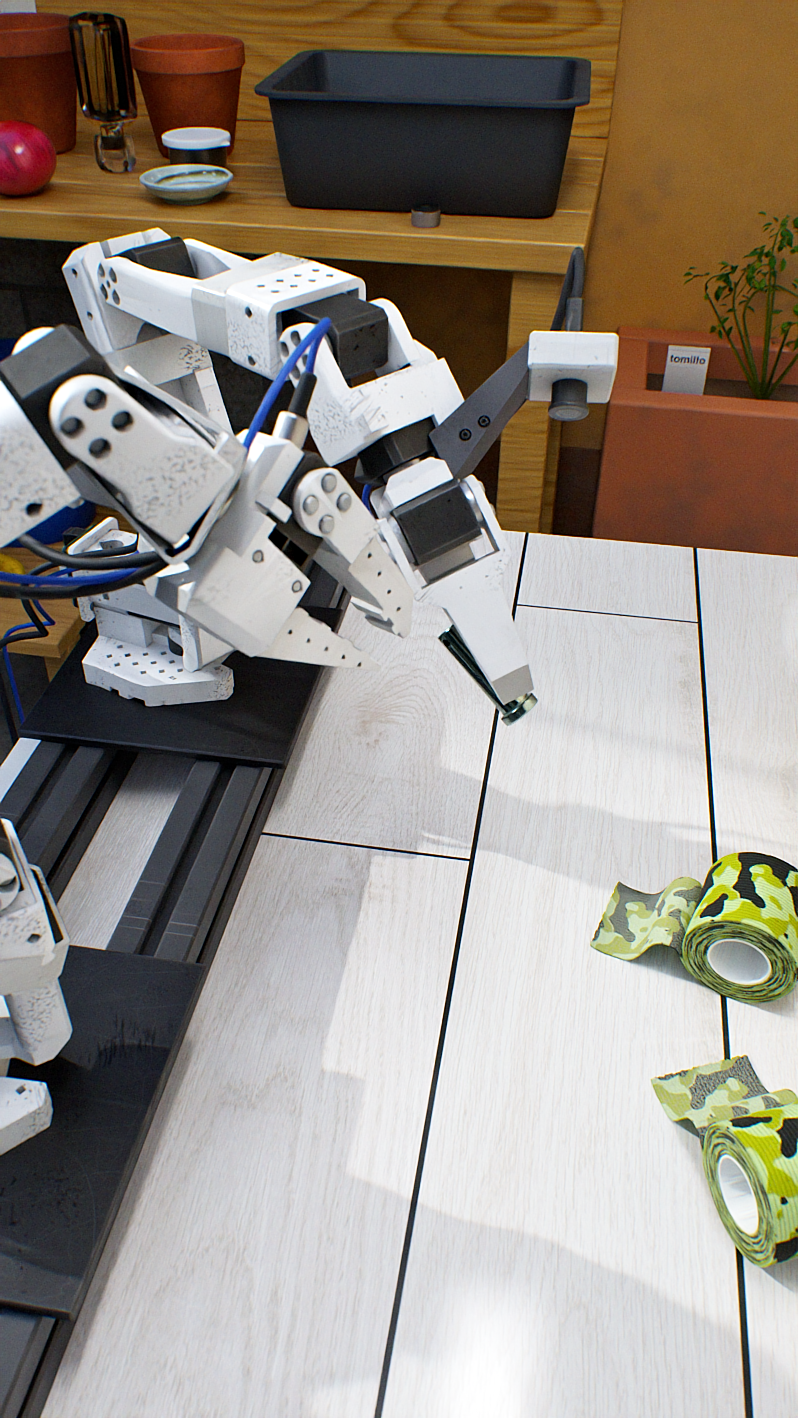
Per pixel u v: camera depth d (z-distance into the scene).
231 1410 0.415
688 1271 0.457
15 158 1.139
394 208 1.143
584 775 0.693
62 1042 0.449
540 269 1.089
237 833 0.596
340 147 1.109
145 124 1.473
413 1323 0.440
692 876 0.627
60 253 1.672
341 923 0.599
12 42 1.230
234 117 1.314
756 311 1.538
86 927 0.596
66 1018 0.444
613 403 1.378
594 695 0.756
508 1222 0.472
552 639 0.807
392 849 0.642
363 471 0.478
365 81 1.274
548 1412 0.416
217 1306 0.445
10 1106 0.445
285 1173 0.489
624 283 1.549
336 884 0.621
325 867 0.631
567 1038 0.544
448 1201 0.479
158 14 1.433
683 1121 0.509
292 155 1.120
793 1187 0.430
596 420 1.676
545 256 1.081
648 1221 0.473
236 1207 0.476
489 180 1.111
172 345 0.571
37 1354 0.402
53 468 0.311
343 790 0.681
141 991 0.507
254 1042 0.541
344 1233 0.468
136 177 1.256
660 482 1.429
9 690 1.910
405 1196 0.481
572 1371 0.427
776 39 1.343
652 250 1.516
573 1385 0.423
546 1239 0.467
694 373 1.398
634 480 1.434
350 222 1.121
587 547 0.909
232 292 0.466
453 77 1.260
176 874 0.579
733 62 1.366
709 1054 0.537
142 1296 0.447
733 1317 0.443
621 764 0.701
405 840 0.648
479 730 0.726
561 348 0.459
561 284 1.111
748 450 1.381
